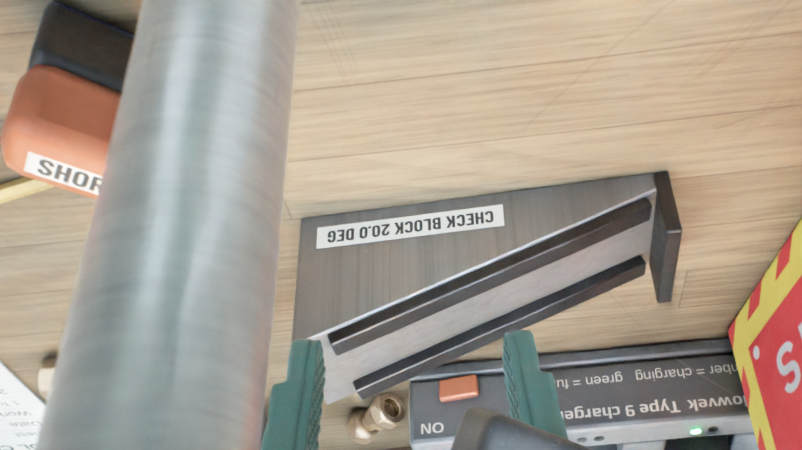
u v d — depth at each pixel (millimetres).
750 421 535
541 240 401
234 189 90
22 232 429
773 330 483
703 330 552
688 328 548
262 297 87
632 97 370
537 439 134
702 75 362
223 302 83
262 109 99
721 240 466
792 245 459
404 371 433
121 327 78
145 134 92
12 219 420
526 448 133
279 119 101
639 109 377
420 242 410
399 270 402
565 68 354
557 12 330
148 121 93
